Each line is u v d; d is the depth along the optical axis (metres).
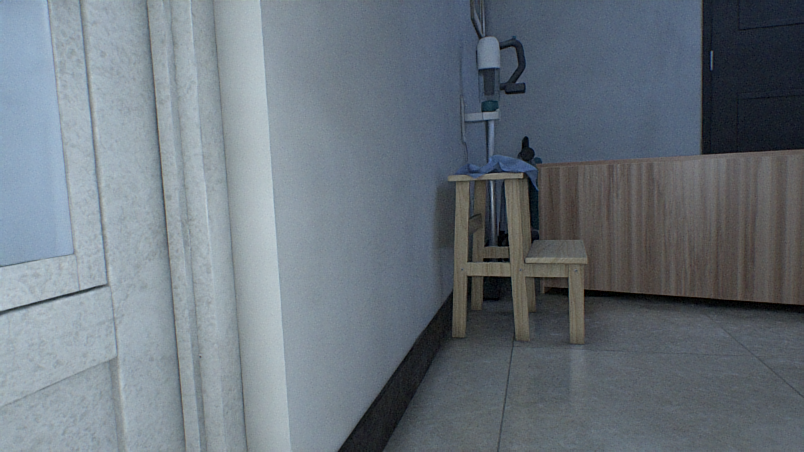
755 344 1.364
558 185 1.969
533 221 2.506
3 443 0.394
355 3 0.851
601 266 1.917
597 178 1.893
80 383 0.461
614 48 2.902
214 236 0.560
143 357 0.518
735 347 1.349
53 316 0.424
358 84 0.857
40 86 0.424
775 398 1.049
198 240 0.555
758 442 0.888
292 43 0.627
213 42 0.566
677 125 2.858
